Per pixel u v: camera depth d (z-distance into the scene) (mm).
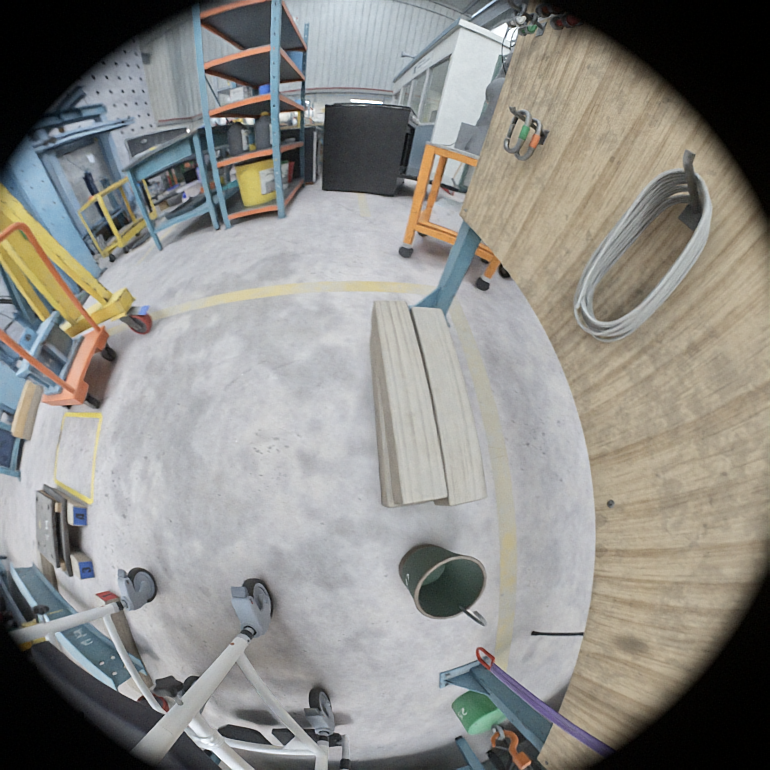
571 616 340
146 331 663
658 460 90
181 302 769
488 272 847
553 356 850
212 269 875
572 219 157
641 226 59
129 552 322
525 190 213
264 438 584
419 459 426
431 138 1376
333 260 928
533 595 420
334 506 534
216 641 270
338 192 1454
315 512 522
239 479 527
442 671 296
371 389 677
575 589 403
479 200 348
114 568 257
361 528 517
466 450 442
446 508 555
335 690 244
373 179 1319
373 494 557
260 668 252
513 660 282
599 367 185
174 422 557
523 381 759
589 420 204
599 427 186
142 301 768
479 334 824
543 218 208
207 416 584
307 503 529
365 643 357
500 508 560
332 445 599
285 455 573
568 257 194
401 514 541
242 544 453
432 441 444
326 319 770
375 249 1001
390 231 1118
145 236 1147
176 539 408
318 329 749
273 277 852
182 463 512
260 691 107
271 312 766
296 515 512
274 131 531
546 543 507
